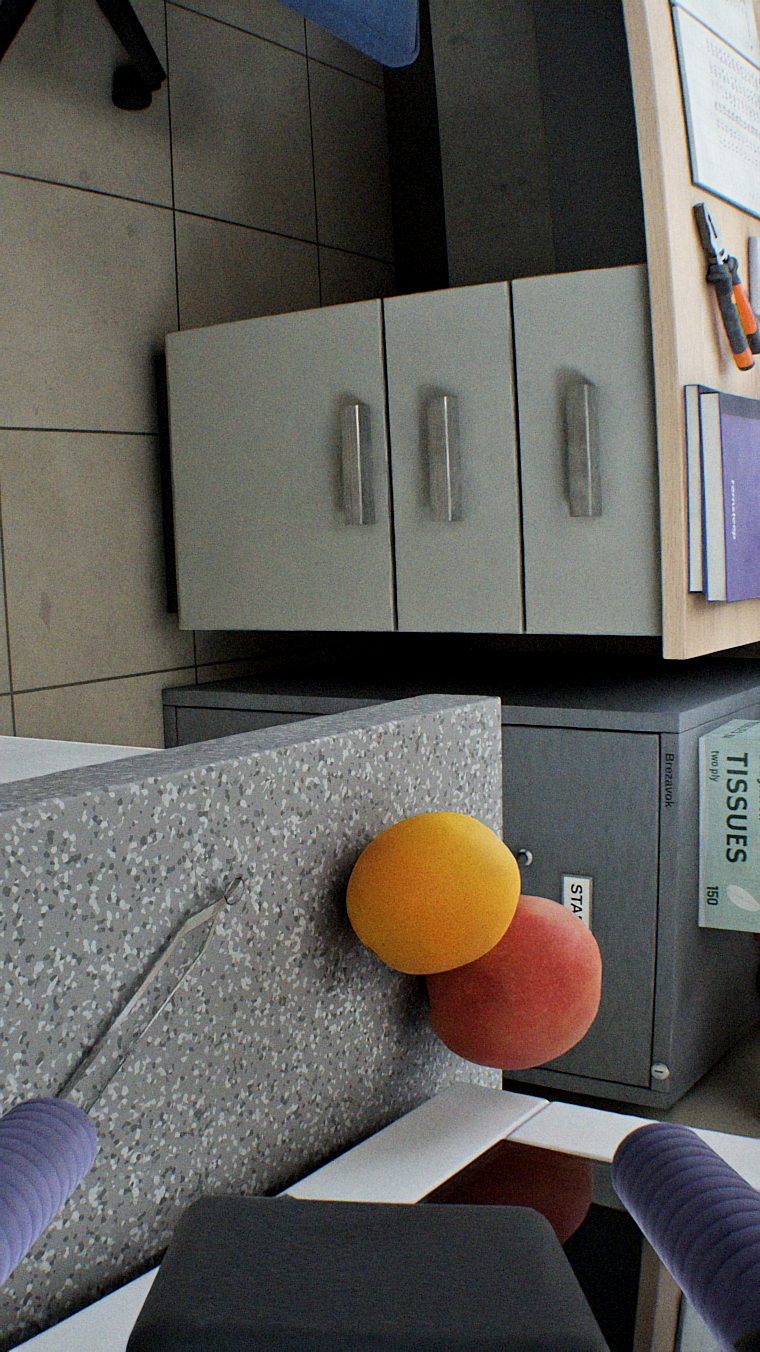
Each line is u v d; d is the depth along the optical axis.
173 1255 0.097
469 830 0.513
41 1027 0.415
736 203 1.374
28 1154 0.186
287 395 1.564
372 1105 0.569
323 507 1.556
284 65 1.927
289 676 1.901
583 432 1.317
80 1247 0.433
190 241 1.790
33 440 1.597
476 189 2.070
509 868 0.513
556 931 0.553
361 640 2.160
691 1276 0.155
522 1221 0.106
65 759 0.671
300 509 1.576
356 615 1.550
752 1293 0.136
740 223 1.397
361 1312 0.085
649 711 1.386
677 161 1.246
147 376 1.743
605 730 1.421
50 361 1.609
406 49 1.376
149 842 0.450
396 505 1.495
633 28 1.203
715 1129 1.436
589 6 1.829
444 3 2.040
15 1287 0.410
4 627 1.581
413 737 0.575
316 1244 0.099
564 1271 0.094
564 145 1.901
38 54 1.548
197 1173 0.479
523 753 1.481
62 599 1.651
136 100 1.633
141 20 1.682
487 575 1.439
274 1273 0.092
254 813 0.493
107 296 1.676
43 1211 0.178
